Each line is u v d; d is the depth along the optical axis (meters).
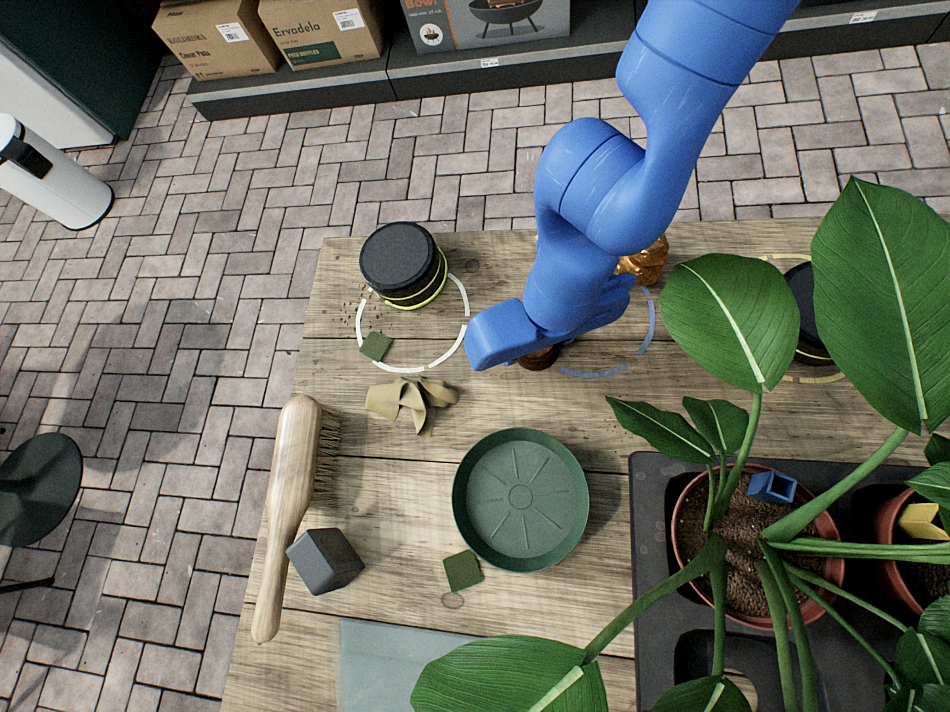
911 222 0.300
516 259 0.707
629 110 1.748
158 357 1.782
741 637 0.493
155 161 2.189
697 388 0.590
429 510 0.603
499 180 1.755
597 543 0.551
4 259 2.158
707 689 0.296
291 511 0.571
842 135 1.540
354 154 1.949
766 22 0.233
